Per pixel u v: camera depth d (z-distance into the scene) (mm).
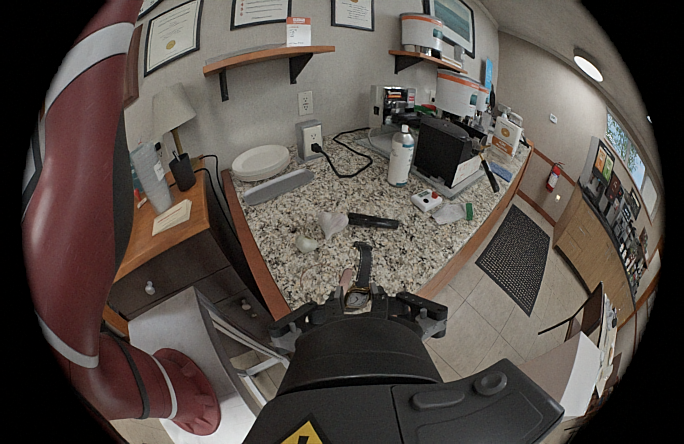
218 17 290
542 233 1629
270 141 813
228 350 769
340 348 65
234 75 531
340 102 885
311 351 69
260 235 486
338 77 787
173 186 481
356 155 795
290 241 474
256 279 394
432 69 1034
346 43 673
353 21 585
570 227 1101
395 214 543
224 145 691
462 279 1346
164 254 344
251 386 692
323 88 789
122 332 530
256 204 562
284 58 597
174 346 218
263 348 630
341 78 798
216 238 454
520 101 1520
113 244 63
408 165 581
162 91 300
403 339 72
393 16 631
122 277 251
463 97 703
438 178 675
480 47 1094
